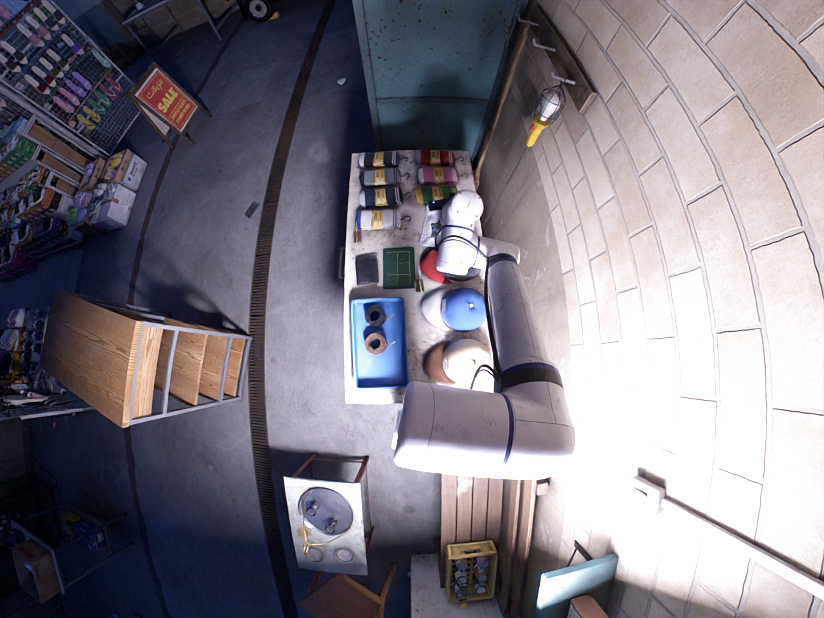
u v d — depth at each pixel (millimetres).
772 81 121
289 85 2160
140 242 1921
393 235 1069
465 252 730
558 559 655
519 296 545
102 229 1901
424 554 1448
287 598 1425
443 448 301
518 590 740
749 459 196
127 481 1566
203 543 1495
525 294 560
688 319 338
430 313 1001
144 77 1312
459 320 928
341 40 2290
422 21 714
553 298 881
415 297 1029
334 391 1693
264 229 1879
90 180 1663
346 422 1662
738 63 150
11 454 1321
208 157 2036
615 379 549
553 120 696
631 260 484
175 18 2348
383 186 1106
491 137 1195
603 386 596
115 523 1484
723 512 213
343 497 1146
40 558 682
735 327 244
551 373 381
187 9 2340
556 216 804
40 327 1384
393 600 1429
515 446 299
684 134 278
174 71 2417
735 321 244
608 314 583
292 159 1977
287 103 2107
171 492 1565
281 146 2012
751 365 215
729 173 220
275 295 1796
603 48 385
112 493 1539
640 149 390
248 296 1800
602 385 601
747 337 224
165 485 1573
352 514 1140
